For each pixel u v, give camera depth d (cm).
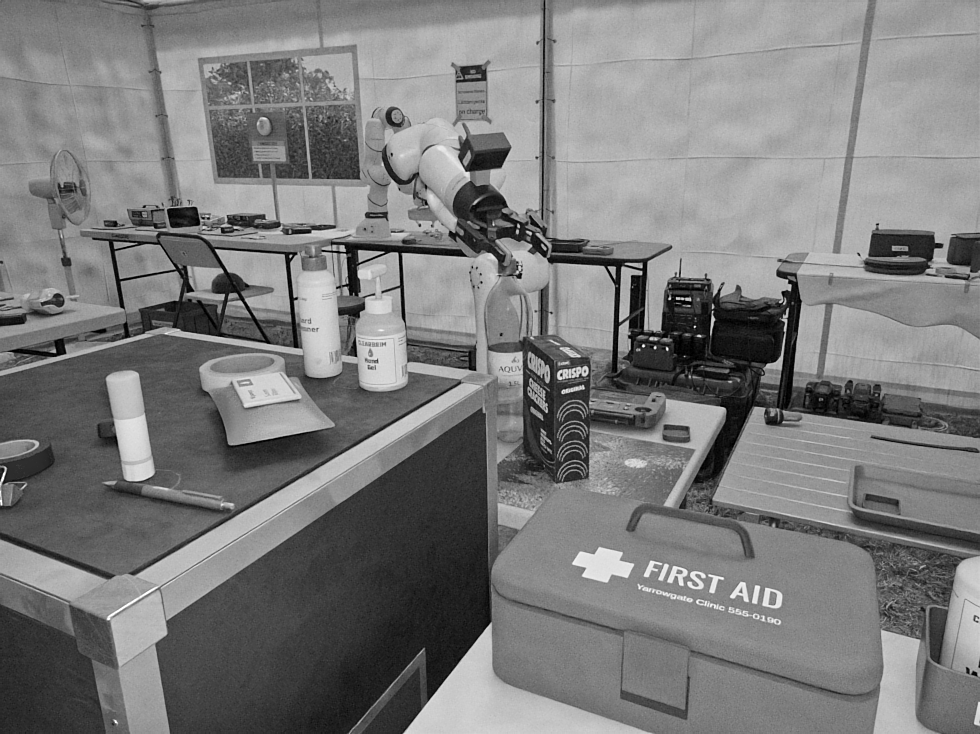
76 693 50.4
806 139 330.5
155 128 511.5
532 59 379.5
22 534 55.2
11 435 74.4
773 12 323.5
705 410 147.7
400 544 75.9
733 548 71.2
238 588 55.4
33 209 445.1
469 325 442.6
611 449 129.0
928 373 333.6
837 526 103.3
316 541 63.2
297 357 100.7
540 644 67.0
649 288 383.2
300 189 475.5
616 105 366.0
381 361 84.6
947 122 305.4
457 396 84.7
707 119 347.7
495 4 381.0
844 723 56.2
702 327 318.7
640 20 349.6
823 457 125.2
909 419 271.9
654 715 63.6
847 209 330.4
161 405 82.4
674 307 323.8
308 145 462.8
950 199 312.0
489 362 130.0
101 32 469.0
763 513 107.8
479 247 102.9
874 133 318.0
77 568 51.3
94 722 50.3
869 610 61.8
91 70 466.6
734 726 60.4
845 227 332.8
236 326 518.3
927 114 307.4
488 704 68.2
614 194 378.4
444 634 87.8
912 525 101.0
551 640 66.3
